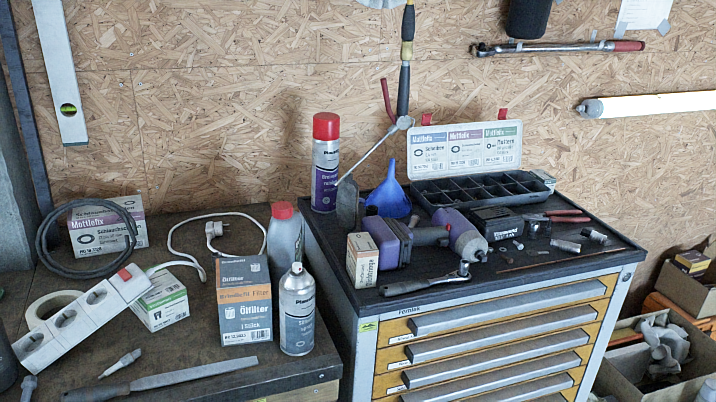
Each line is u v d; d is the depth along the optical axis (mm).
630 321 2123
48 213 1220
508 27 1459
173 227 1341
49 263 1135
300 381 947
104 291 982
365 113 1484
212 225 1310
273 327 1043
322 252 1200
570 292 1155
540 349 1205
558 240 1192
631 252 1195
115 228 1215
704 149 2066
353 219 1175
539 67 1615
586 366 1370
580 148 1833
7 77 1145
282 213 985
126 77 1227
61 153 1255
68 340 923
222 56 1279
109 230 1212
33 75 1160
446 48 1476
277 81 1354
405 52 995
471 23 1467
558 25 1568
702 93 1850
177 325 1033
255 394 924
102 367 929
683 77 1845
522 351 1193
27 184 1209
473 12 1454
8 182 1080
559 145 1793
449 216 1174
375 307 990
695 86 1886
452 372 1131
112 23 1166
